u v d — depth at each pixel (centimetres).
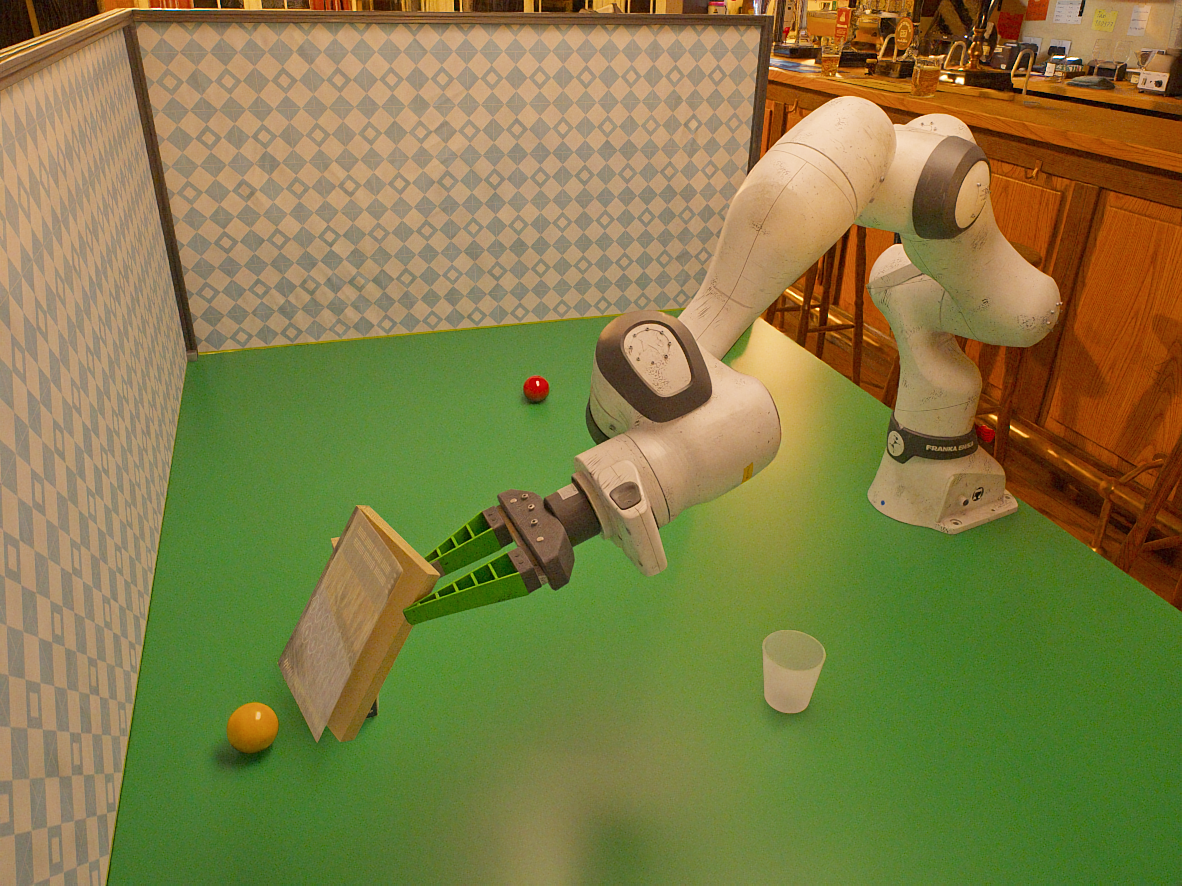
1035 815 88.6
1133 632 113.8
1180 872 83.2
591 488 75.6
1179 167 231.1
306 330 192.4
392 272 192.7
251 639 109.1
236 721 91.1
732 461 76.7
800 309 361.0
